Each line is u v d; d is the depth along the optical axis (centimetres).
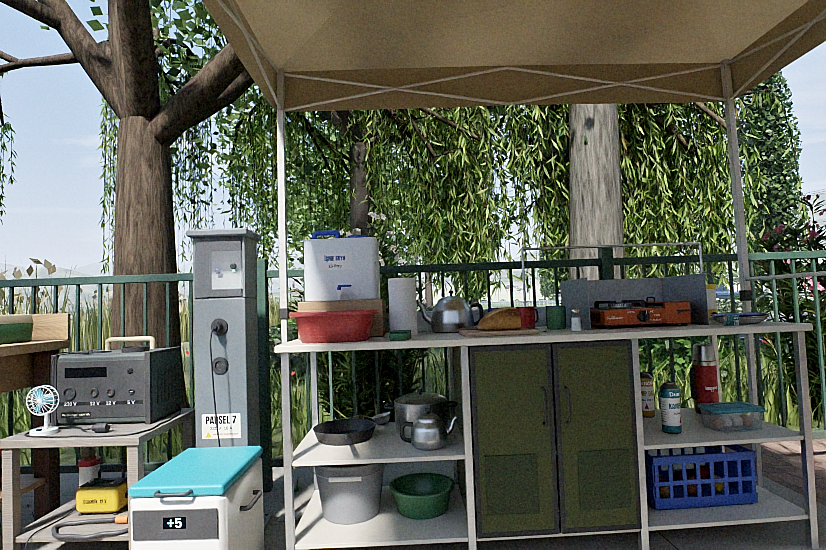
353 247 198.8
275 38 204.1
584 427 165.9
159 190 405.8
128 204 392.7
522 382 166.5
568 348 167.6
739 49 223.7
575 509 164.0
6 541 167.2
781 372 255.3
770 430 178.1
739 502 178.2
